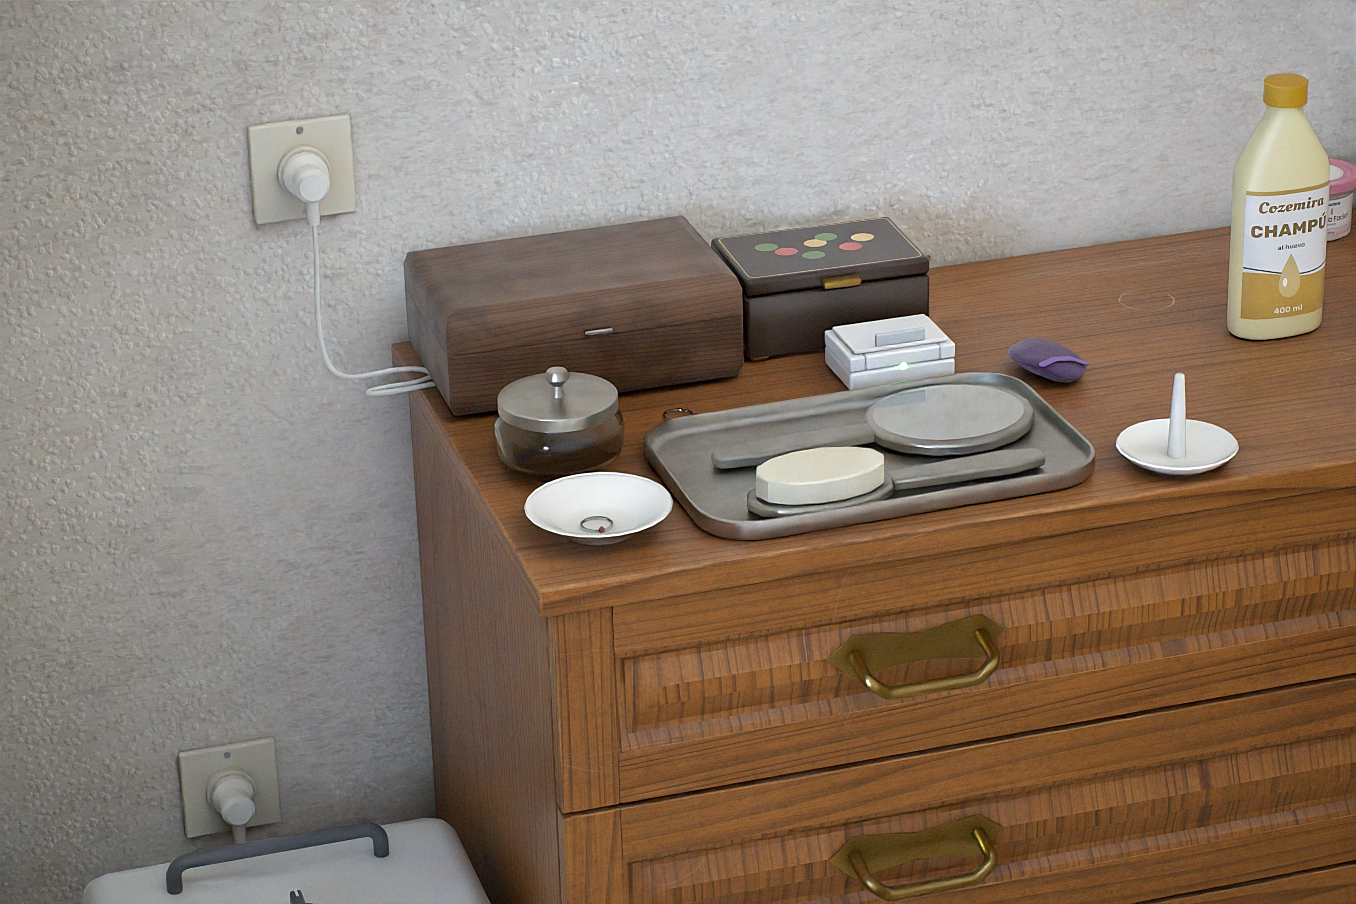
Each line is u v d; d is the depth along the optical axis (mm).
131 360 2648
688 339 2569
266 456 2713
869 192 2778
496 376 2535
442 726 2785
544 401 2442
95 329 2629
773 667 2387
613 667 2348
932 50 2745
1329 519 2476
